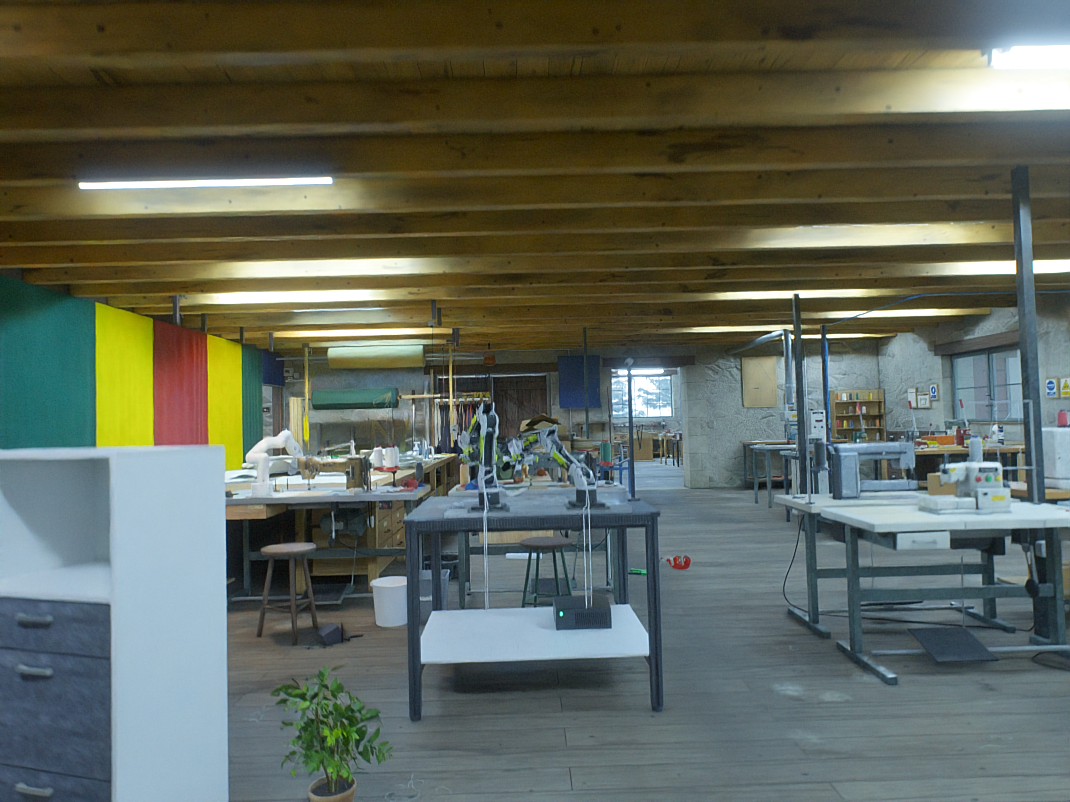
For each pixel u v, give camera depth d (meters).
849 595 3.537
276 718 2.979
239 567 6.330
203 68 2.972
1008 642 3.716
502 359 12.583
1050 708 2.877
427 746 2.681
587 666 3.517
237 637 4.171
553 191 4.313
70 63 2.544
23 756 1.772
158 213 4.291
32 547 2.019
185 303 7.349
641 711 2.953
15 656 1.789
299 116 3.098
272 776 2.479
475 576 5.692
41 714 1.758
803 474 7.524
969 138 3.741
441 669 3.529
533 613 3.676
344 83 3.106
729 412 12.596
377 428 12.444
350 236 4.934
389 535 5.770
